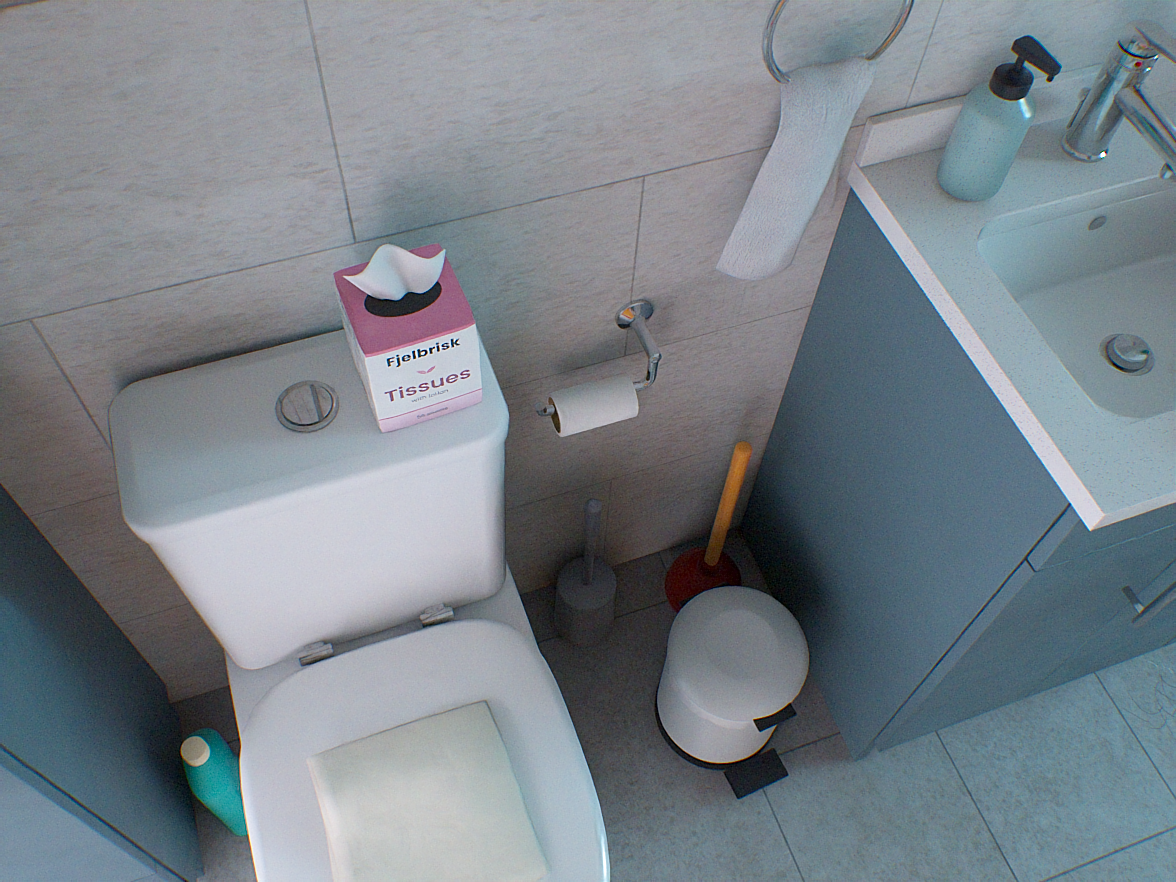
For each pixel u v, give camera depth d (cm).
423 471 104.8
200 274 99.8
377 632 133.6
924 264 111.0
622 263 119.7
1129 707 173.7
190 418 104.1
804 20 100.0
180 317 103.3
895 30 98.4
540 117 98.5
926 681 137.3
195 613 149.8
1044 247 122.2
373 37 85.9
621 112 101.4
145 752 140.9
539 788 119.2
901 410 124.4
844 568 151.6
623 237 116.1
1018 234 118.7
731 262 115.6
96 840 115.3
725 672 146.8
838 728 170.4
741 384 150.2
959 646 126.8
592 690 172.9
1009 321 106.7
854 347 131.1
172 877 137.4
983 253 119.0
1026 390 102.0
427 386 100.1
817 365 142.2
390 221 102.6
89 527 125.4
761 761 163.6
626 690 173.0
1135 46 107.9
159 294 100.1
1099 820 163.8
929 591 129.8
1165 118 109.3
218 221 95.5
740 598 153.3
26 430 108.7
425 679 125.6
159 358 106.9
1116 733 171.3
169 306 101.7
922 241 112.4
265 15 81.2
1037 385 102.4
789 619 151.9
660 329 132.6
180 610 147.7
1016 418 103.1
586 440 148.1
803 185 107.9
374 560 117.1
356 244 103.5
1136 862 160.5
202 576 107.5
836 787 165.4
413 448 103.0
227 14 80.1
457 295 97.3
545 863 114.2
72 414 109.1
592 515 147.5
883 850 160.5
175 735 162.3
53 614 118.9
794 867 158.8
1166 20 117.9
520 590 180.5
